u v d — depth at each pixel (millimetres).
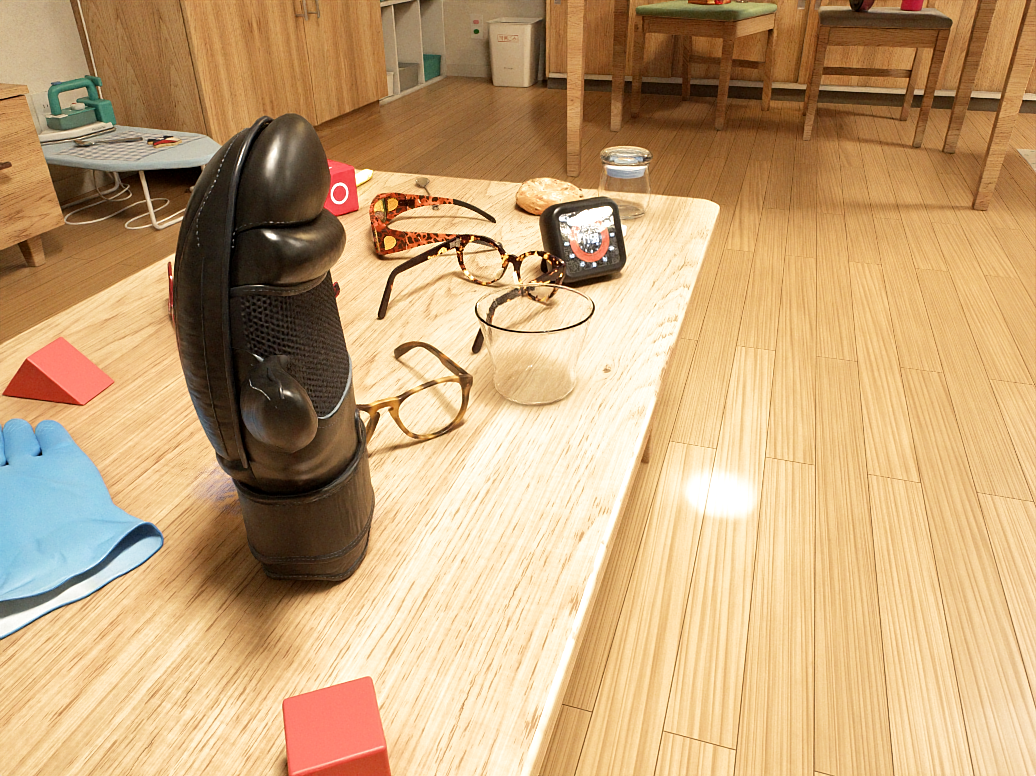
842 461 1239
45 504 510
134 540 498
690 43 3538
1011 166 2684
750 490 1178
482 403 637
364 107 3379
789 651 919
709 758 803
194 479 553
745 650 921
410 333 746
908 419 1340
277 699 396
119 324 767
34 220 1871
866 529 1101
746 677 888
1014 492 1169
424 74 4058
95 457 577
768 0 3481
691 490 1179
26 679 408
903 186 2494
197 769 364
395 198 1009
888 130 3147
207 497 536
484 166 2731
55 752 372
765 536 1090
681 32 3095
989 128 3164
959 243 2058
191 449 584
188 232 345
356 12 3114
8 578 454
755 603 984
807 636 938
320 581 467
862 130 3150
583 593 457
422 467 563
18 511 504
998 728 830
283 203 339
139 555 486
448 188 1147
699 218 1025
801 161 2758
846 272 1896
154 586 464
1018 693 867
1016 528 1100
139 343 732
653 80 3767
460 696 397
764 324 1657
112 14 2334
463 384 583
